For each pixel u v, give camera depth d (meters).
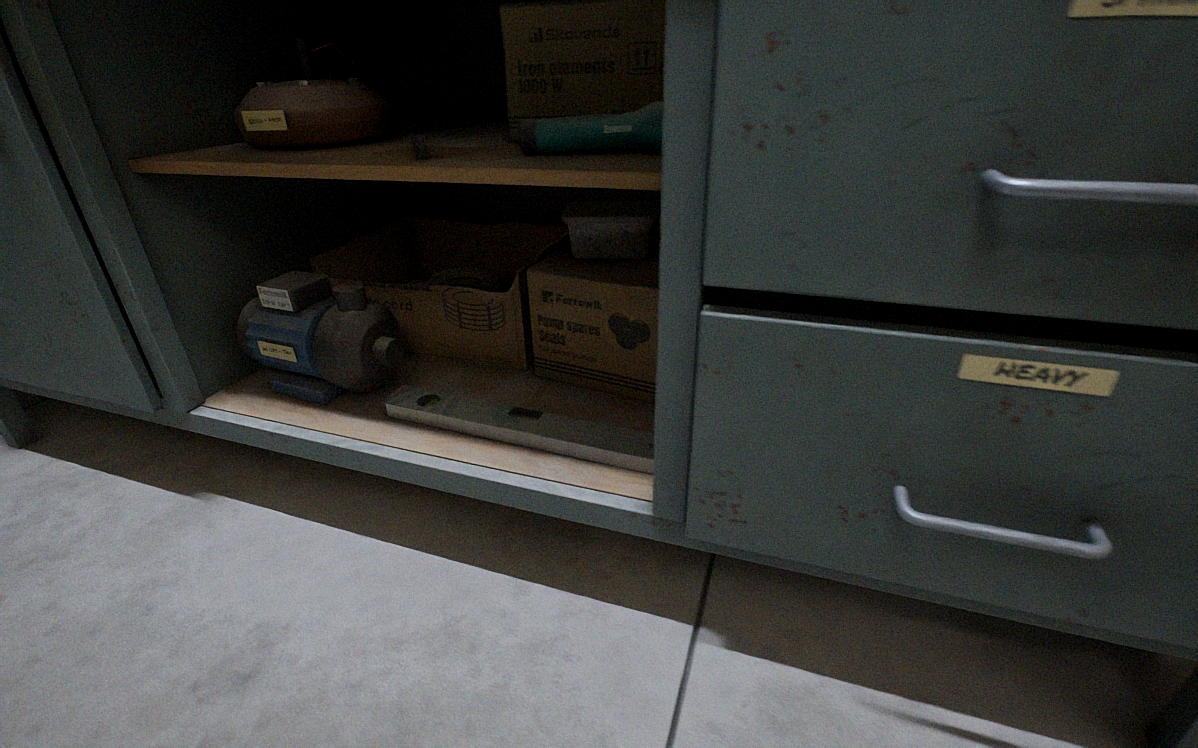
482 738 0.570
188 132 0.761
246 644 0.672
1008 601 0.475
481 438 0.727
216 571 0.773
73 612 0.719
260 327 0.799
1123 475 0.399
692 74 0.393
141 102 0.702
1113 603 0.444
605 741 0.564
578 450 0.677
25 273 0.745
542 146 0.587
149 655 0.662
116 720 0.595
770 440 0.482
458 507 0.875
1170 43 0.293
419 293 0.881
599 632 0.674
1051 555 0.444
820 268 0.405
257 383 0.874
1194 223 0.323
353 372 0.760
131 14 0.678
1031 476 0.421
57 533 0.847
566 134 0.577
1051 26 0.306
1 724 0.591
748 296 0.670
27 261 0.731
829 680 0.612
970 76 0.328
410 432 0.743
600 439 0.678
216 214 0.814
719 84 0.374
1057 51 0.310
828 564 0.520
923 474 0.449
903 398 0.427
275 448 0.771
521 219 1.082
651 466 0.647
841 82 0.350
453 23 0.958
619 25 0.639
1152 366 0.363
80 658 0.660
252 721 0.591
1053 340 0.389
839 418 0.452
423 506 0.879
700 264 0.453
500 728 0.578
